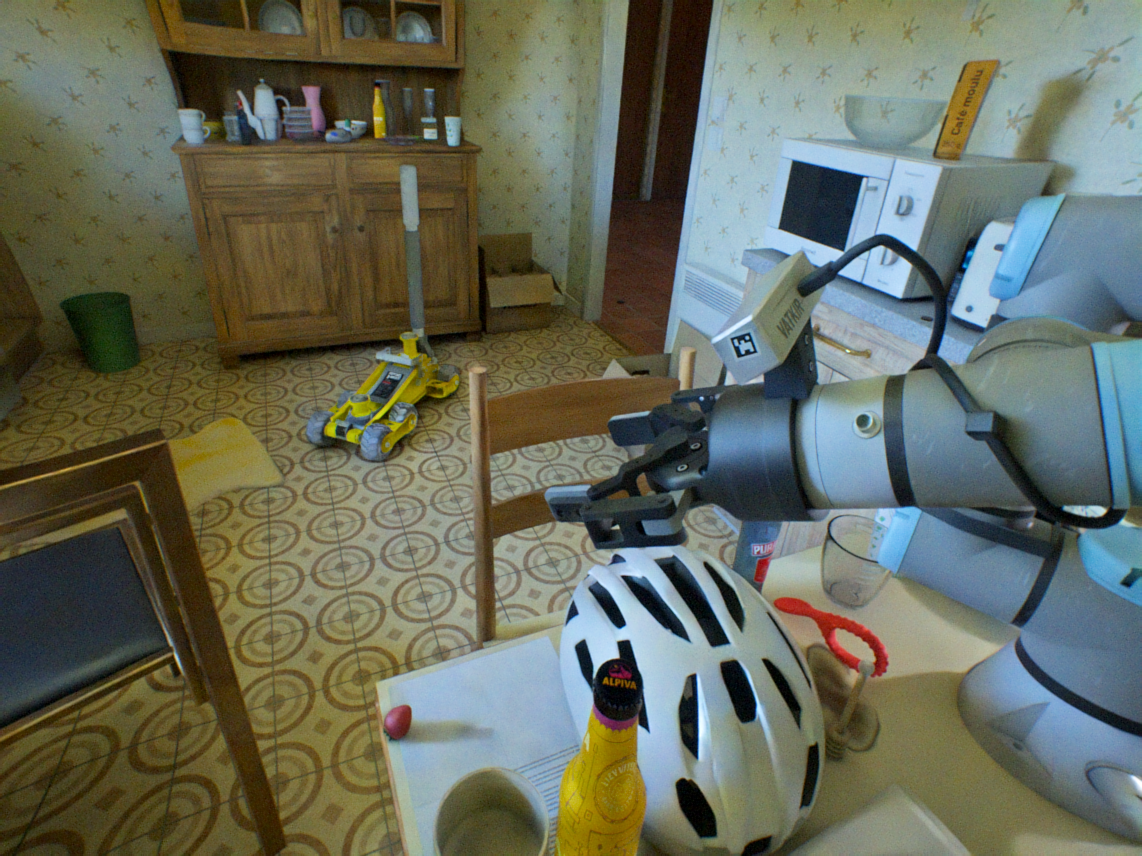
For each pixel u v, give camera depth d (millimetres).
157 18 2311
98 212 2737
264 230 2645
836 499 303
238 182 2522
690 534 2007
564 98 3340
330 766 1287
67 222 2714
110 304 2815
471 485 2171
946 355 1178
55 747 1303
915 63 1593
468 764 518
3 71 2483
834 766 533
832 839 463
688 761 425
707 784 420
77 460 683
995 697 549
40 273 2760
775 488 309
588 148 3325
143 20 2531
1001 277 468
